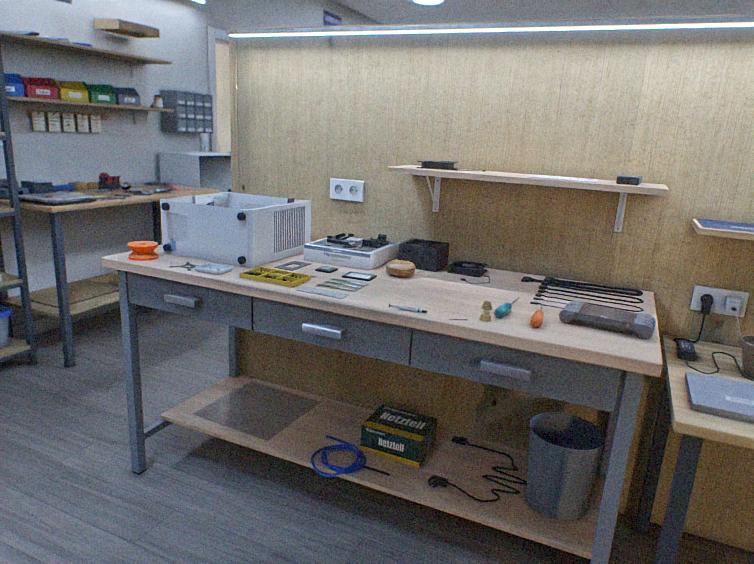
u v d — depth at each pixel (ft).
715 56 5.539
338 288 5.646
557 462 5.686
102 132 12.326
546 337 4.571
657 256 6.147
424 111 6.871
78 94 10.816
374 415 7.105
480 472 6.637
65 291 9.828
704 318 6.006
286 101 7.632
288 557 5.941
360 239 7.149
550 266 6.649
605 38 5.899
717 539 6.537
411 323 4.937
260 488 7.049
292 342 8.487
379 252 6.656
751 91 5.481
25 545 5.907
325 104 7.401
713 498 6.456
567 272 6.582
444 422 7.701
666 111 5.814
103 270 12.910
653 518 6.794
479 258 6.988
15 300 10.600
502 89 6.438
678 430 4.266
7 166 9.232
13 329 11.115
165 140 14.009
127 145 12.985
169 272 6.009
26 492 6.735
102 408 8.780
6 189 9.854
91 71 11.855
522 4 19.267
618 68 5.909
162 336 11.852
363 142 7.294
